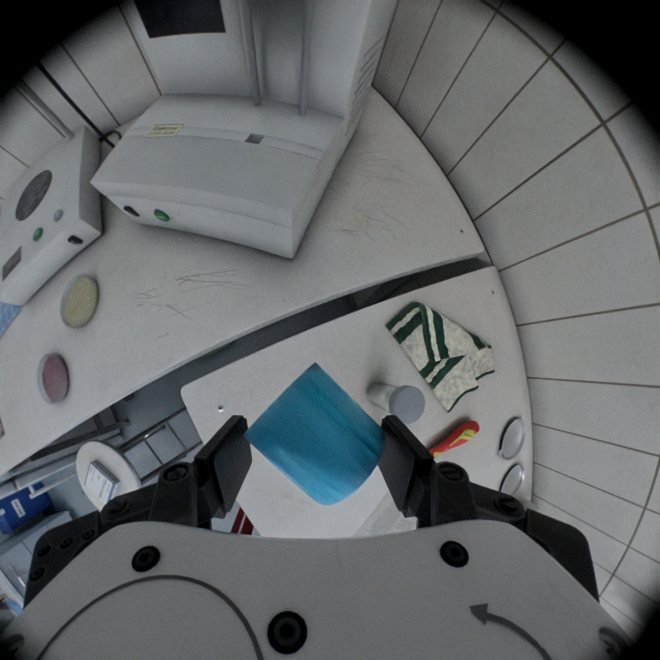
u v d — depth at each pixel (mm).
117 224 204
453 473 55
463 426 268
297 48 74
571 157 90
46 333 193
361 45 66
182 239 222
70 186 134
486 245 287
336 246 248
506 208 214
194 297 229
